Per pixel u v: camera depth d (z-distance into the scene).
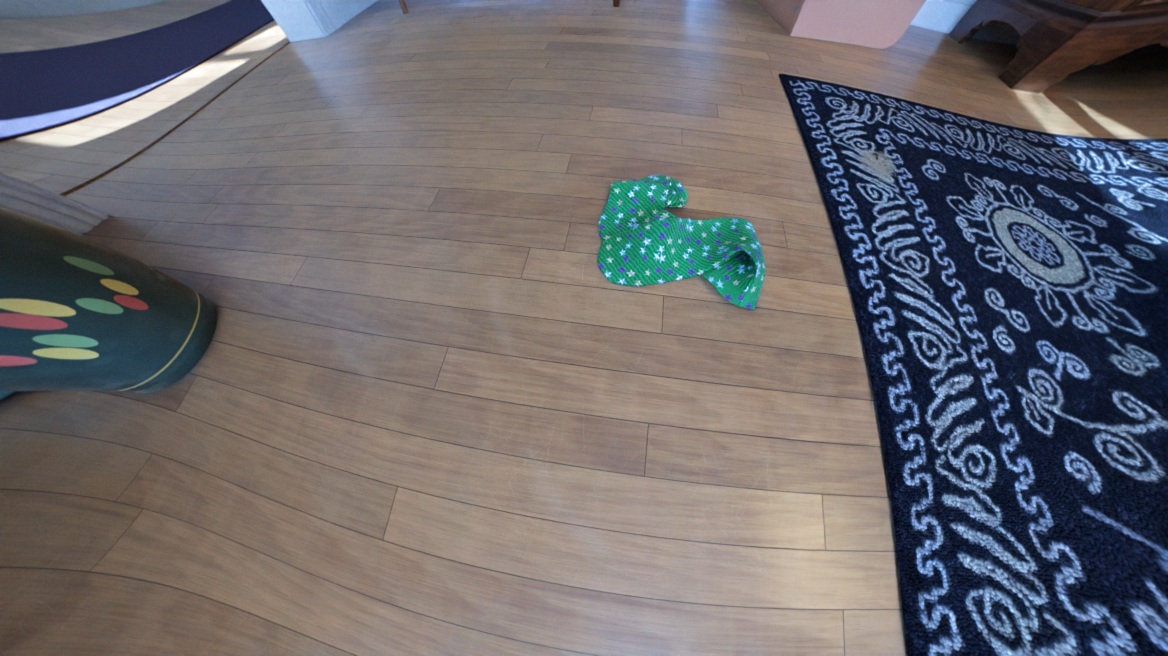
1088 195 0.519
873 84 0.697
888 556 0.268
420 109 0.621
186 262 0.446
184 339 0.338
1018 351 0.360
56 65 0.852
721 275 0.407
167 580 0.250
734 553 0.278
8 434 0.316
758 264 0.381
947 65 0.803
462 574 0.270
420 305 0.402
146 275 0.306
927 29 0.955
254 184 0.534
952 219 0.473
